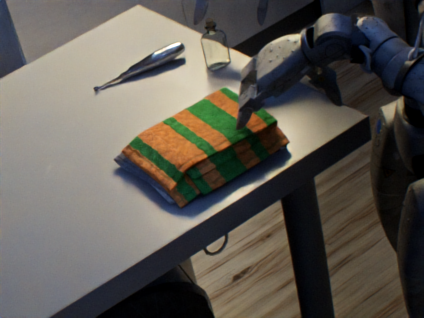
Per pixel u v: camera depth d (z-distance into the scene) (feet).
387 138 5.823
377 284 7.921
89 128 5.753
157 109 5.703
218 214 4.842
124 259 4.765
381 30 4.396
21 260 4.987
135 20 6.625
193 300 6.117
